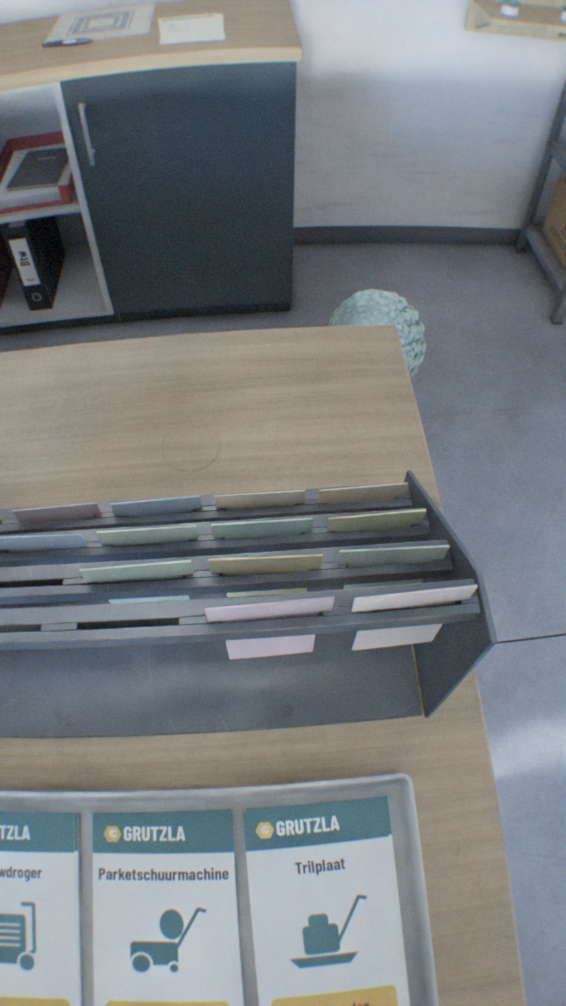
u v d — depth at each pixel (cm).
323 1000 35.8
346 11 149.0
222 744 45.9
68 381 63.6
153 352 65.5
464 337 198.7
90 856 41.3
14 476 57.8
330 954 37.4
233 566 36.9
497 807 43.3
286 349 65.6
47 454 59.0
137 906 39.0
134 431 60.3
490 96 172.3
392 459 58.6
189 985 36.3
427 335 198.9
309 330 67.0
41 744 45.6
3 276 191.9
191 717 46.6
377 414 61.3
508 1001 36.1
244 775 44.8
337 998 35.9
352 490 45.9
